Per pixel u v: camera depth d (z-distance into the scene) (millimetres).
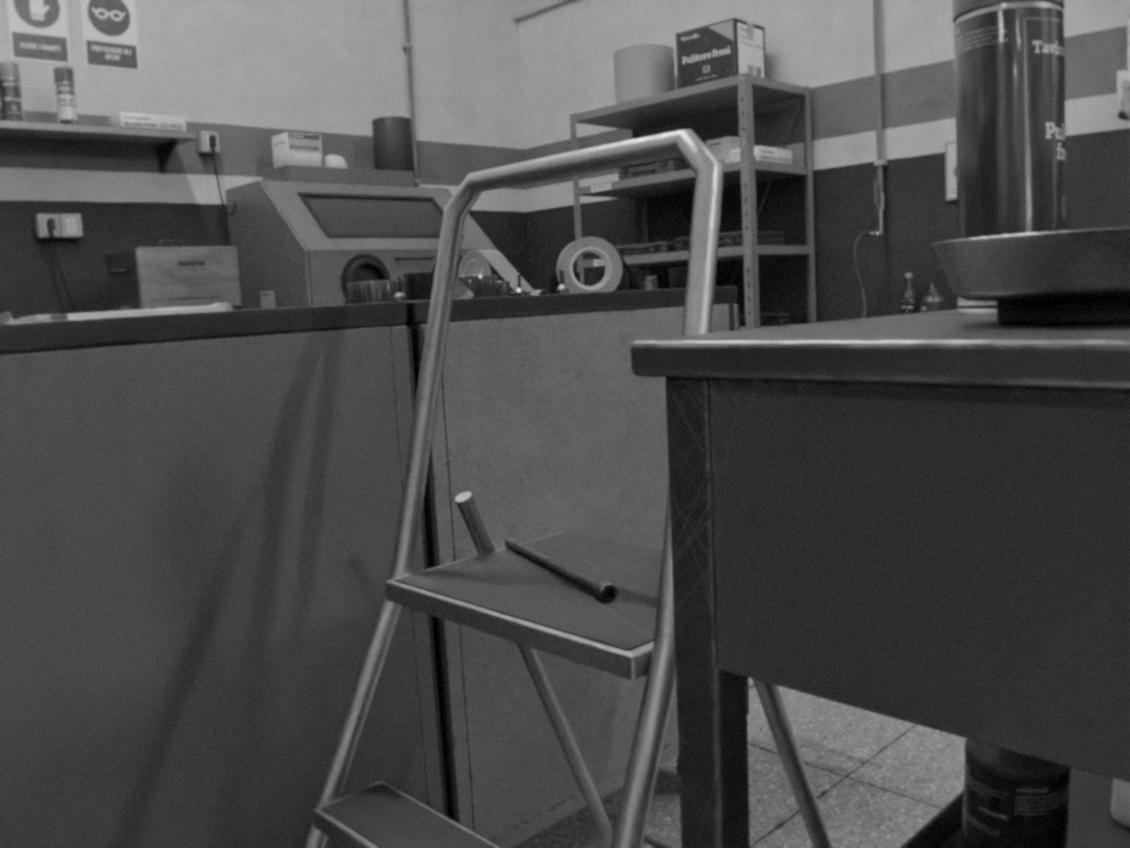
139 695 1007
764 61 3678
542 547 1109
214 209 3750
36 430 922
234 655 1080
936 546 391
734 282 4035
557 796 1458
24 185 3265
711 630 482
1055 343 337
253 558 1090
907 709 409
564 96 4589
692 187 3932
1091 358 328
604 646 788
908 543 400
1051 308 425
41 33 3263
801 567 439
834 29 3557
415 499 1030
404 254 3644
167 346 1007
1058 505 354
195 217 3699
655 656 767
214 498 1054
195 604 1045
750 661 467
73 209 3384
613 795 1839
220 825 1078
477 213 4661
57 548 942
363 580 1195
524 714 1399
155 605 1014
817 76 3634
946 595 390
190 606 1041
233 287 3287
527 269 4906
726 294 1674
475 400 1301
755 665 465
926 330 438
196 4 3640
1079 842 739
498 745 1368
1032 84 556
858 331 459
